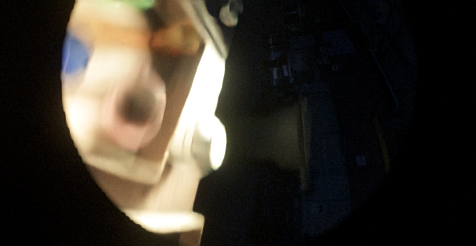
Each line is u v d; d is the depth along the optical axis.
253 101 3.945
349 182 4.543
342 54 8.048
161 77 0.327
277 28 9.726
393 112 5.411
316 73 11.311
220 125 1.787
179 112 0.278
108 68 0.222
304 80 15.018
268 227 2.627
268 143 1.528
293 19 11.261
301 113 1.459
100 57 0.211
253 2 5.469
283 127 1.522
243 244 2.306
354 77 6.994
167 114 0.280
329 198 4.482
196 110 0.438
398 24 5.574
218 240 1.641
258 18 6.076
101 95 0.207
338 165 5.016
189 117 0.406
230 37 0.763
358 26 8.714
